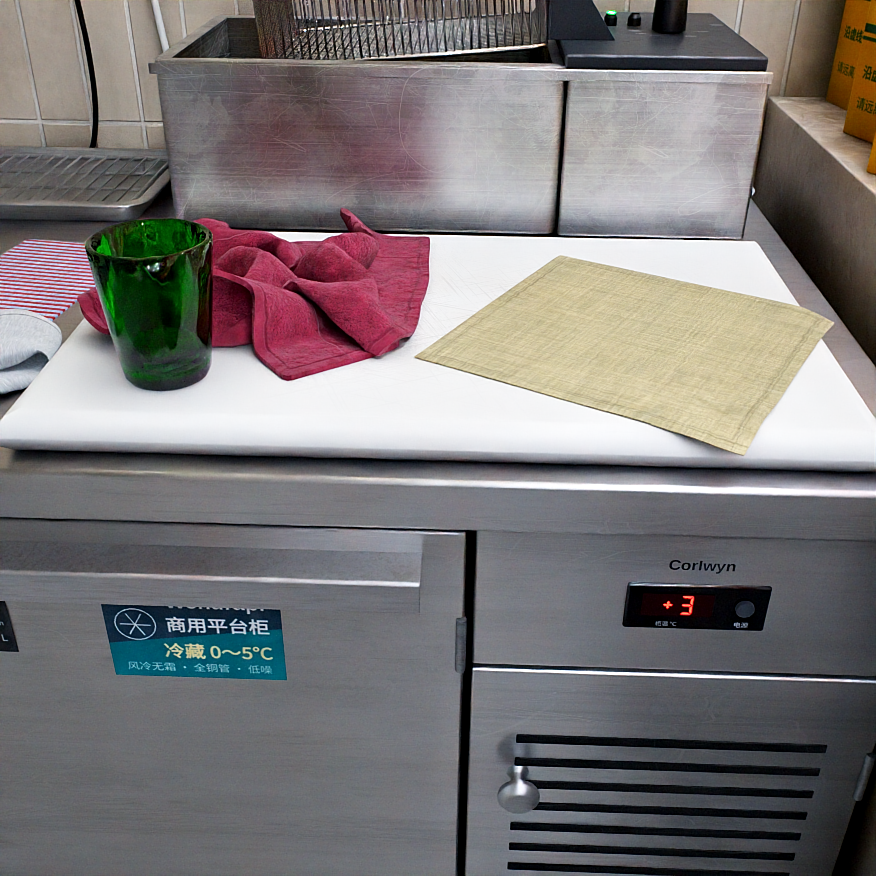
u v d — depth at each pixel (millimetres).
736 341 762
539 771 804
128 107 1255
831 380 711
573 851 851
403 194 985
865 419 664
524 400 683
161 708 778
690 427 651
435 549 688
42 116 1265
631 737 780
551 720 774
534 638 732
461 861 1163
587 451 652
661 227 993
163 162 1227
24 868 887
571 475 658
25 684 770
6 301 889
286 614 724
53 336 790
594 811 824
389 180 979
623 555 690
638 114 938
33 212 1069
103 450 670
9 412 666
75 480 660
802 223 1080
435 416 663
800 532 660
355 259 815
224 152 971
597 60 918
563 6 965
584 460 657
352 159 969
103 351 742
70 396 683
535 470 663
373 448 657
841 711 758
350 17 1151
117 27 1207
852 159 981
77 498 668
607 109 936
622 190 975
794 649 728
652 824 832
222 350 745
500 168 969
